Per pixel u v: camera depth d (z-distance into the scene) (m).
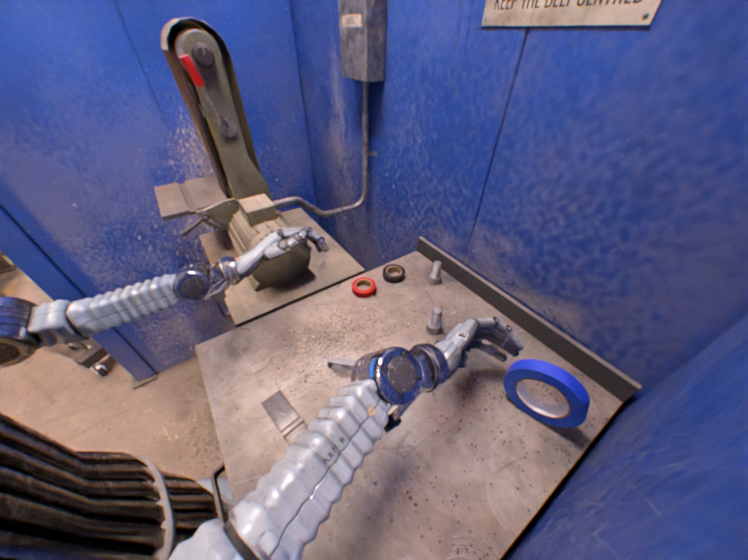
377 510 0.406
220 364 0.581
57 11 0.746
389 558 0.369
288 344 0.619
